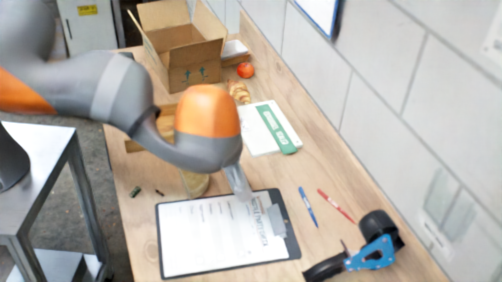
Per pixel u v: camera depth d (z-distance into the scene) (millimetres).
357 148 1203
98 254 1942
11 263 2121
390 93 1020
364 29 1065
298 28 1394
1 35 804
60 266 1838
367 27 1052
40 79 816
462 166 853
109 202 2418
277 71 1576
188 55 1467
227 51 1726
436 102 885
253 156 1336
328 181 1285
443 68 849
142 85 858
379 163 1117
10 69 804
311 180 1285
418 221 1009
